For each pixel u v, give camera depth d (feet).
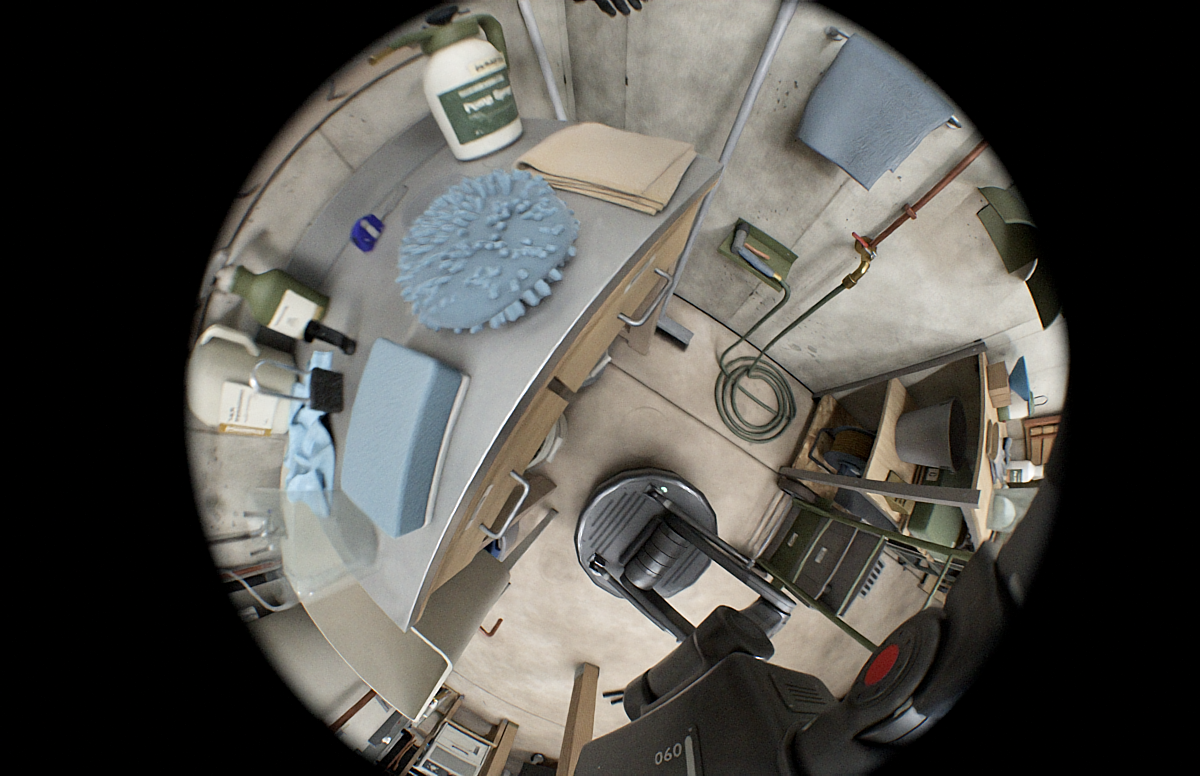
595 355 1.187
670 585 2.525
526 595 3.182
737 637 0.729
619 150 0.736
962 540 1.705
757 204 1.714
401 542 0.577
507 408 0.652
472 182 0.537
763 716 0.228
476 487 0.677
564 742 1.260
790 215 1.599
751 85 0.615
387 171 0.659
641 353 3.704
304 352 0.651
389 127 0.435
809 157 0.998
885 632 2.920
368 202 0.700
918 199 0.594
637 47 0.617
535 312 0.692
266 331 0.406
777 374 3.774
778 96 0.665
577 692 2.291
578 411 3.607
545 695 2.785
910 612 2.962
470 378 0.660
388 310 0.686
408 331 0.676
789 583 2.389
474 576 1.329
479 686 2.695
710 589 3.280
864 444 2.443
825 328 2.475
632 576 2.221
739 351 3.802
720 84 0.779
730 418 3.600
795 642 3.066
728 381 3.622
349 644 0.611
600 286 0.707
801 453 3.282
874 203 0.933
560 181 0.725
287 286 0.371
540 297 0.661
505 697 2.688
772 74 0.510
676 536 2.260
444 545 0.627
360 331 0.673
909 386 1.984
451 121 0.515
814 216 1.443
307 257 0.511
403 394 0.479
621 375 3.694
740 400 3.696
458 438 0.636
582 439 3.556
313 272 0.608
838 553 2.124
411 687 0.728
